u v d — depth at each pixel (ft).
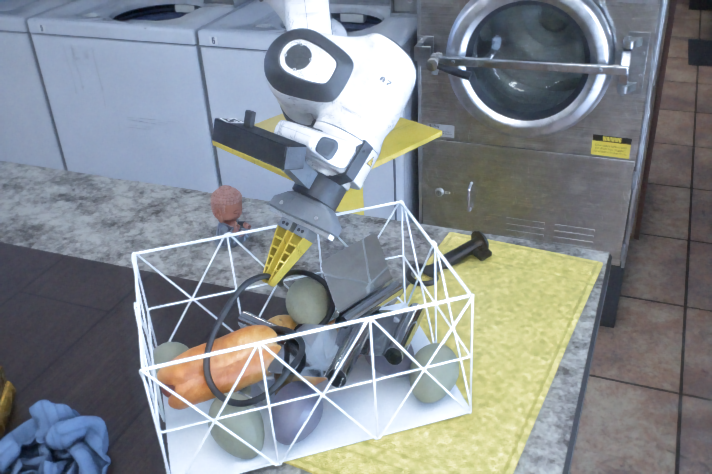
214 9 8.658
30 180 5.097
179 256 4.170
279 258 3.039
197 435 2.967
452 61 6.947
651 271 9.008
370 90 2.948
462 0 6.960
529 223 7.836
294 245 2.981
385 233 4.271
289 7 3.419
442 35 7.194
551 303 3.611
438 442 2.893
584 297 3.639
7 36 8.965
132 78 8.581
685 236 9.633
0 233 4.493
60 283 3.990
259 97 8.072
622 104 6.887
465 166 7.786
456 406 3.016
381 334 3.111
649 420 6.968
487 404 3.056
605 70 6.557
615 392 7.301
